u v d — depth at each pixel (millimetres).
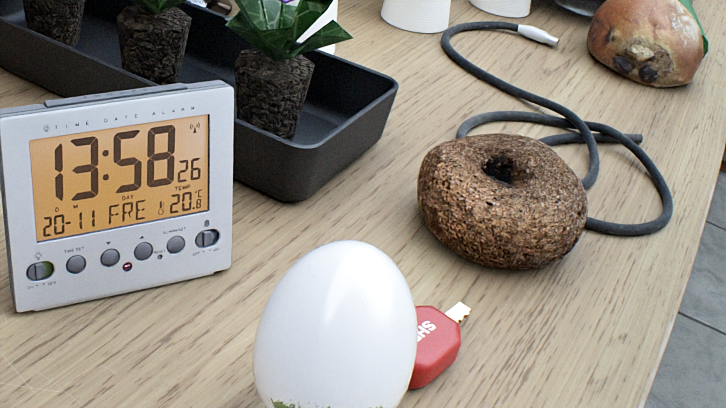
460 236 398
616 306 379
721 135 542
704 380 1468
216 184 376
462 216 393
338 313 262
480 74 590
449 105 554
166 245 376
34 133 338
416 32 660
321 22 589
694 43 587
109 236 364
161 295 379
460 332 364
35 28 574
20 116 333
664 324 367
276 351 275
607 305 380
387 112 486
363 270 266
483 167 431
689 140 532
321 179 447
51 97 533
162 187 369
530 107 559
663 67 592
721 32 733
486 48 643
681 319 1637
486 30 675
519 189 428
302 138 500
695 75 633
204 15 567
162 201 371
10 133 334
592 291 390
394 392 272
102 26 623
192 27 576
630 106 572
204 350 350
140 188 365
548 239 382
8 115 333
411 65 605
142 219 370
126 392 327
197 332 359
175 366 341
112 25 620
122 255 369
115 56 582
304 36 591
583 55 647
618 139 508
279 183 437
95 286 369
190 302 376
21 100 528
